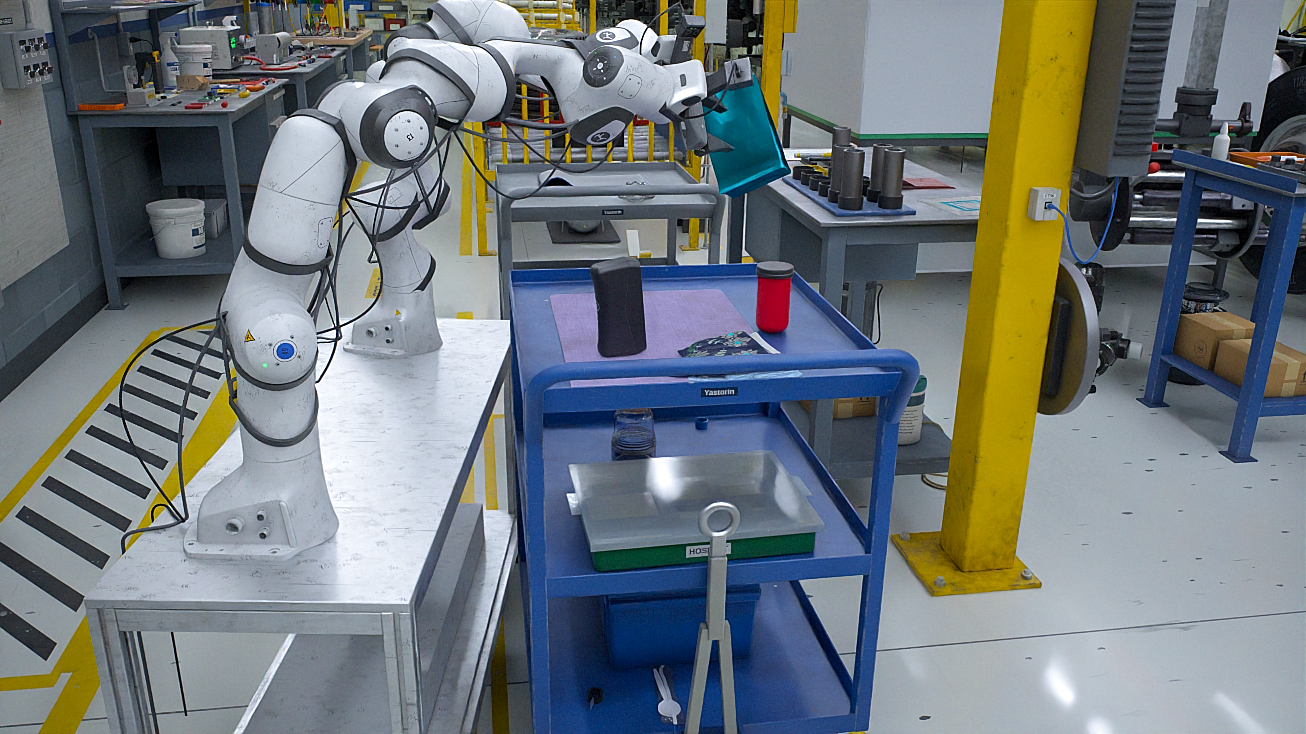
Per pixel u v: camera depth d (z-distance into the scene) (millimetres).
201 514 1560
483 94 1563
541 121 6859
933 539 2956
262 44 6670
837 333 2009
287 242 1448
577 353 1876
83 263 4694
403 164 1469
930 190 3109
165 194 5968
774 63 4695
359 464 1857
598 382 1744
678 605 2069
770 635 2240
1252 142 5089
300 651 2040
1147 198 4132
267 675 2148
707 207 2990
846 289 4263
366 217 2232
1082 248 5291
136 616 1462
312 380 1530
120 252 5183
